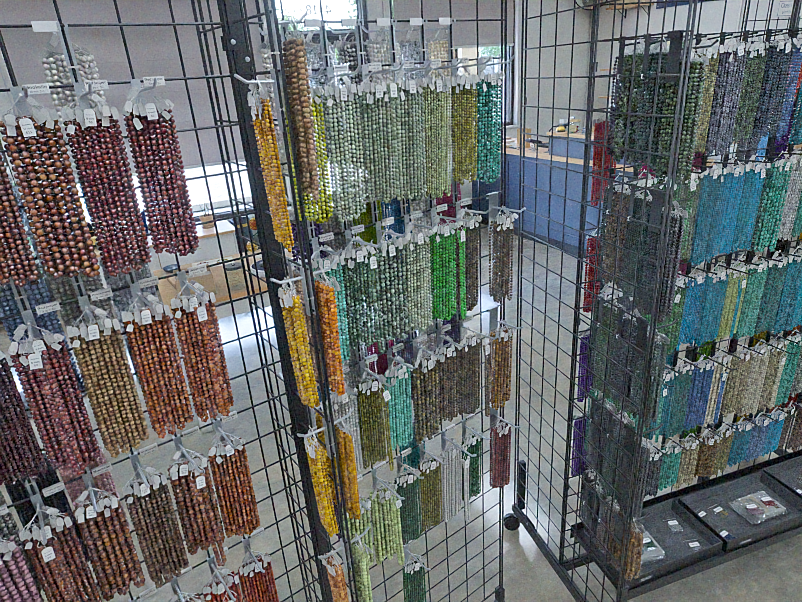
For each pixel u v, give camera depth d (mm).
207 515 1052
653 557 1715
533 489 2420
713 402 1807
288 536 2267
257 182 953
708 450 1885
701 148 1434
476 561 2090
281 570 2112
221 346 969
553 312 4099
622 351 1392
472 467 1528
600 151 1410
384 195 1094
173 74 5080
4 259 747
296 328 906
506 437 1566
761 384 1840
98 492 980
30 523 863
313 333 945
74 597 874
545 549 1987
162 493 977
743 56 1371
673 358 1739
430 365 1283
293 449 2796
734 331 1712
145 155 811
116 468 2750
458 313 1372
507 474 1628
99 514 916
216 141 5433
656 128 1154
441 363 1332
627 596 1591
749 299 1683
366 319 1169
